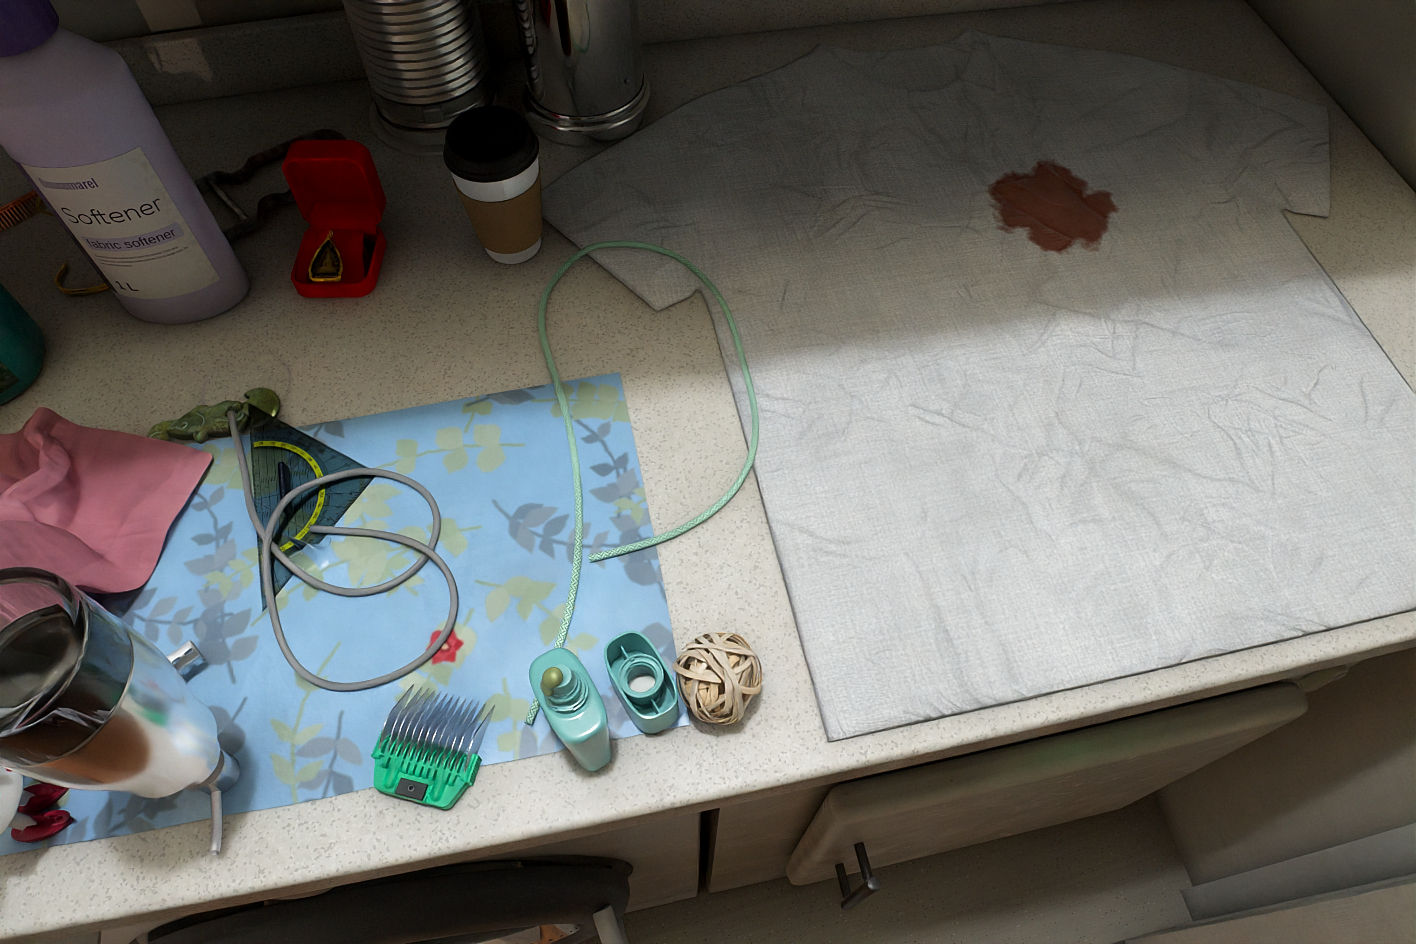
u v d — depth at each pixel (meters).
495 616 0.548
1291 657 0.543
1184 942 1.091
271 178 0.747
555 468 0.603
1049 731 0.538
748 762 0.506
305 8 0.770
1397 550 0.577
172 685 0.392
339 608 0.548
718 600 0.557
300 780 0.495
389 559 0.566
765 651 0.540
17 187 0.739
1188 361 0.656
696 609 0.554
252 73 0.788
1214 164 0.771
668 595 0.558
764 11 0.844
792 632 0.547
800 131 0.780
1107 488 0.598
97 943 0.568
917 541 0.575
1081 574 0.565
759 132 0.779
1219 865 1.222
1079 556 0.572
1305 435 0.624
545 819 0.488
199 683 0.522
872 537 0.576
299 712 0.515
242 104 0.797
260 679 0.524
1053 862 1.310
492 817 0.488
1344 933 0.818
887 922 1.266
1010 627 0.546
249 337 0.658
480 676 0.528
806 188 0.743
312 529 0.567
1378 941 0.778
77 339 0.655
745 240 0.711
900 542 0.575
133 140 0.541
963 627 0.546
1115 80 0.830
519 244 0.676
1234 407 0.635
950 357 0.653
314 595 0.552
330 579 0.558
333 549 0.568
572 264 0.700
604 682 0.527
